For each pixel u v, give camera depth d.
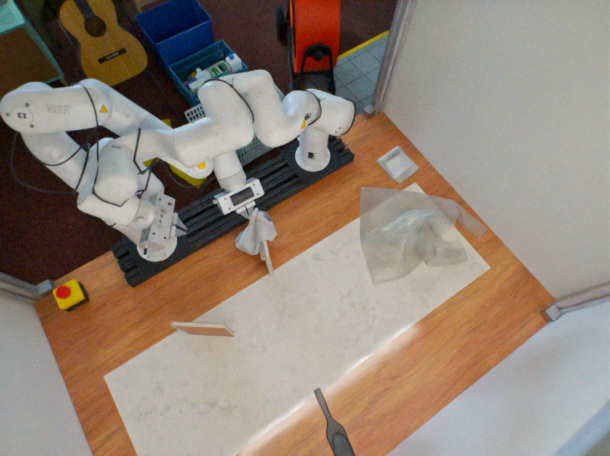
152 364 1.141
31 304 1.194
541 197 1.073
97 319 1.191
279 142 0.867
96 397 1.105
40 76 2.349
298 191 1.367
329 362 1.151
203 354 1.154
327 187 1.387
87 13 2.013
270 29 2.739
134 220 0.839
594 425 0.175
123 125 0.864
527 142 1.018
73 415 1.069
